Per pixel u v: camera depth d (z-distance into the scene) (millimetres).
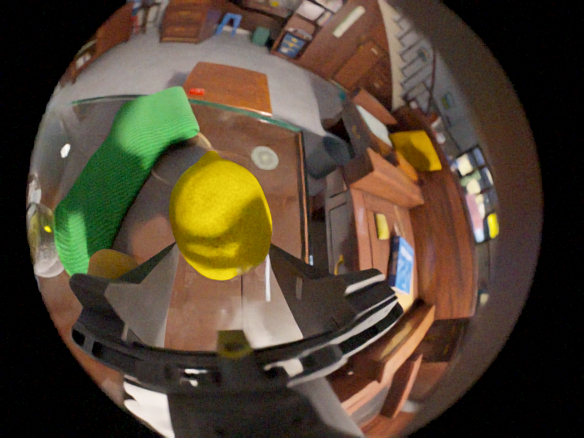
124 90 530
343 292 57
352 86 1989
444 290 481
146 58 660
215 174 87
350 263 503
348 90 2079
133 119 105
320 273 85
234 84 461
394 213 681
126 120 101
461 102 1844
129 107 104
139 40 619
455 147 2772
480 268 1742
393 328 454
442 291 490
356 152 964
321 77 1930
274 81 1279
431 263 606
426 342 643
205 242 77
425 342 652
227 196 84
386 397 297
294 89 1380
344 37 1197
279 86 1278
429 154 808
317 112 1392
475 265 348
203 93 376
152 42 725
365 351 349
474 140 2075
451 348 361
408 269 540
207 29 948
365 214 546
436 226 622
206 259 79
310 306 76
